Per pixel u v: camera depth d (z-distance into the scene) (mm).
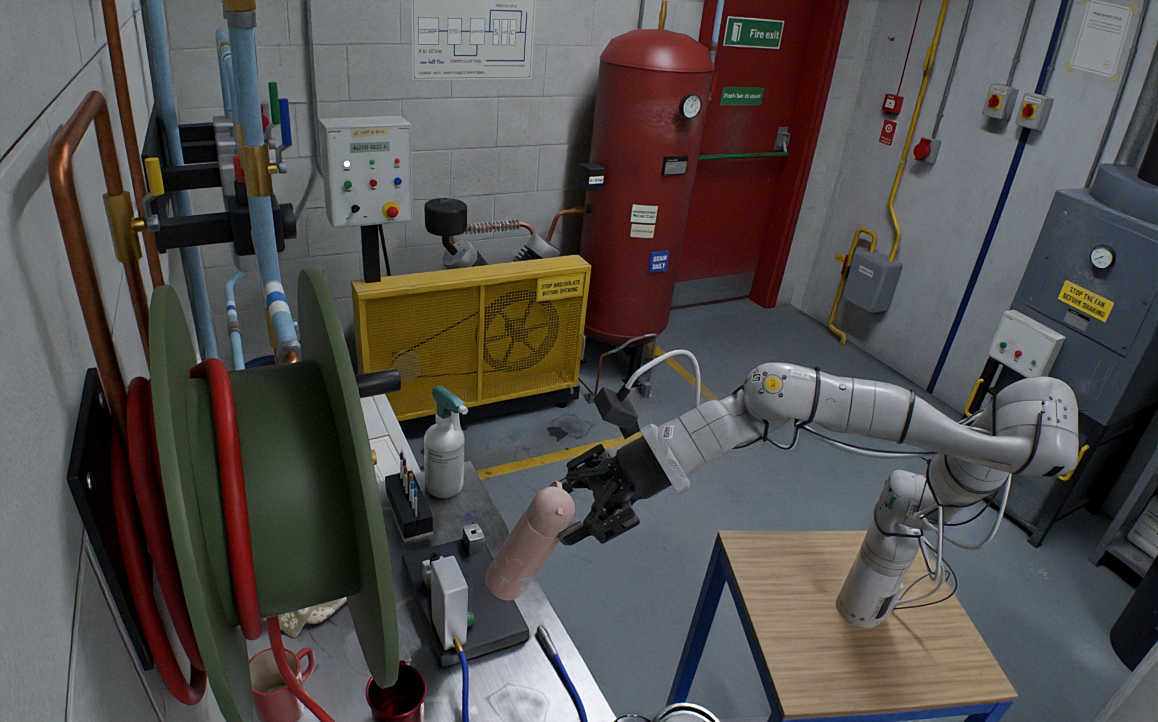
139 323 658
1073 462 720
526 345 3138
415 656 1126
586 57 3150
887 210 3762
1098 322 2323
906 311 3757
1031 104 2835
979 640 1234
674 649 2207
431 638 1135
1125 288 2214
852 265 3866
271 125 951
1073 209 2342
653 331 3417
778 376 836
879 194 3793
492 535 1374
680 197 3081
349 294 3255
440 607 1072
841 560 1409
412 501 1348
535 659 1135
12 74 403
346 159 2353
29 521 329
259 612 499
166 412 394
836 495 2913
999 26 2968
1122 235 2194
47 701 298
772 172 4153
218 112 2639
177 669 521
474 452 3023
